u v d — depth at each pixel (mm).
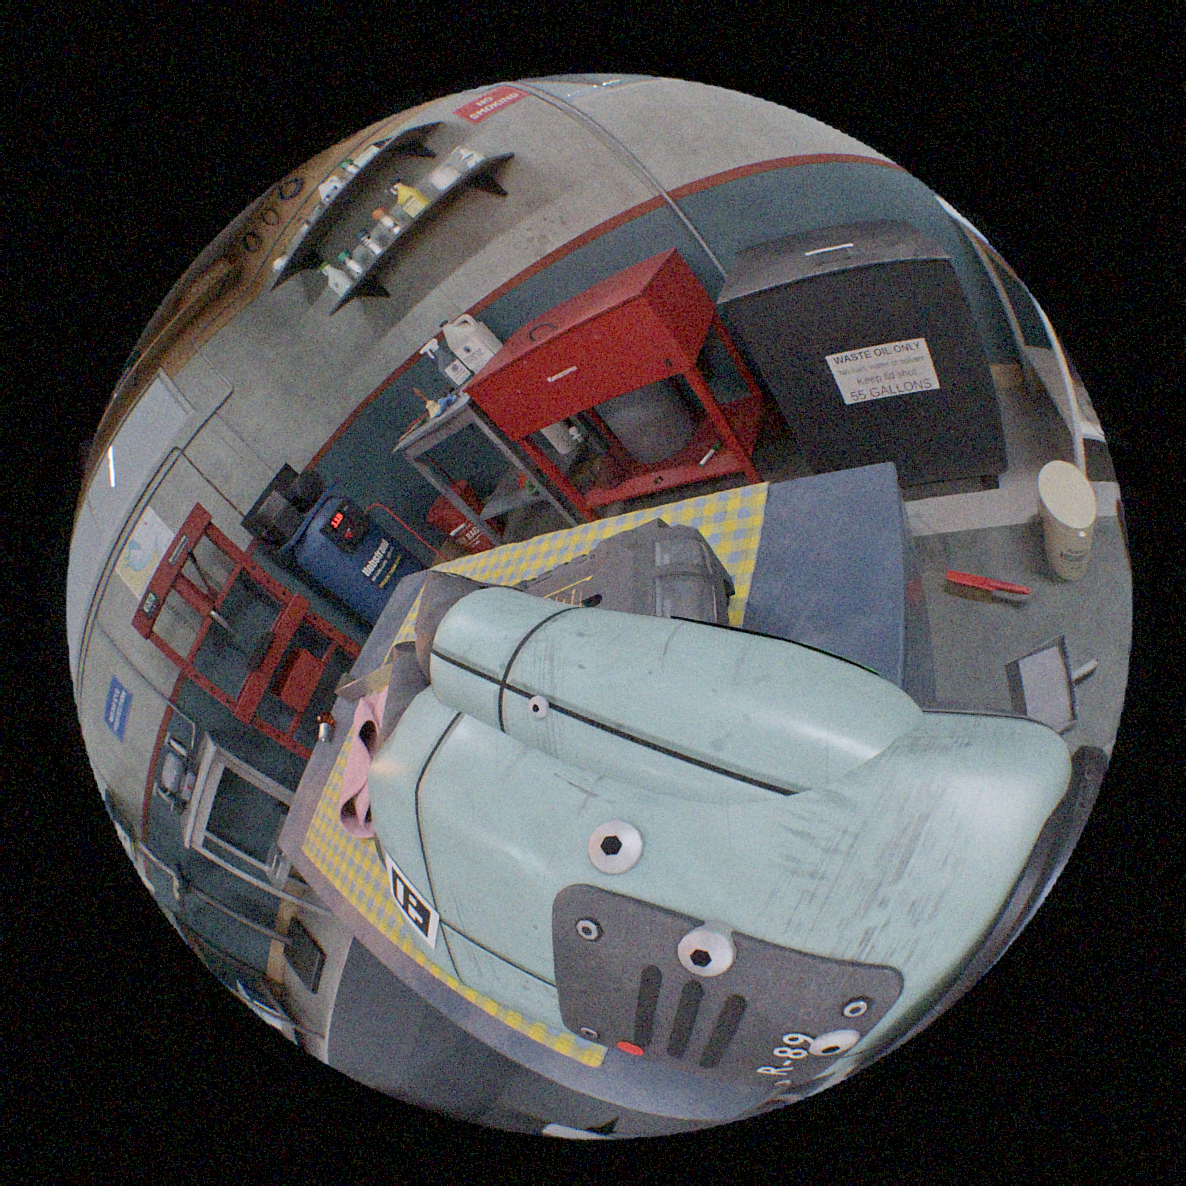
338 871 416
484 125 1055
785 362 1182
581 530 505
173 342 1539
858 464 1362
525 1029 217
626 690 54
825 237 1065
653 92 788
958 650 1051
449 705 67
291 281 1910
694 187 1230
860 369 1099
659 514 443
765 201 1186
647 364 1421
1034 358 961
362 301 2024
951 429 1100
